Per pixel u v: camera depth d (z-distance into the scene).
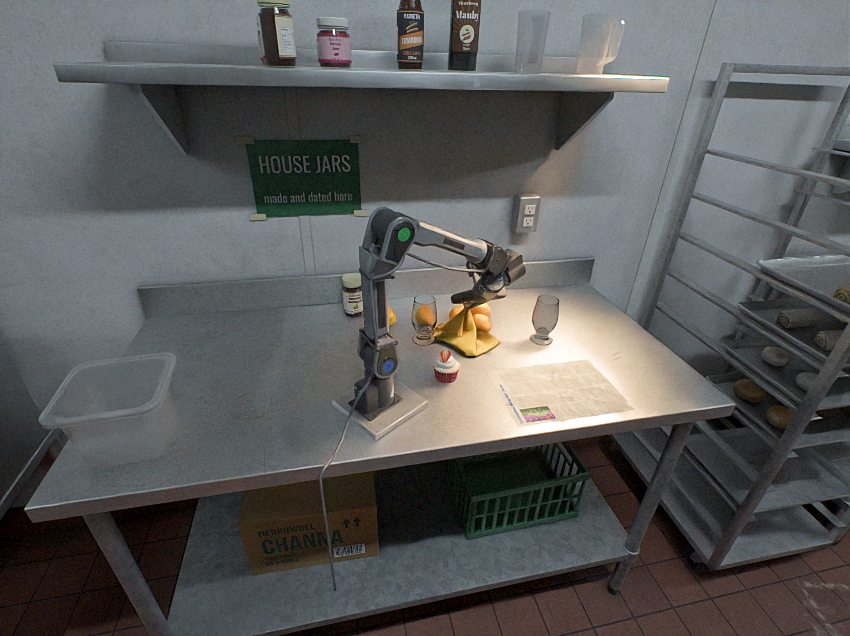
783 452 1.214
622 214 1.551
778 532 1.602
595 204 1.509
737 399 1.441
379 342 0.908
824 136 1.569
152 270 1.303
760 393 1.395
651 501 1.298
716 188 1.581
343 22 0.948
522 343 1.282
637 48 1.285
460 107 1.261
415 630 1.438
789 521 1.643
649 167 1.483
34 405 1.335
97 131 1.106
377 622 1.455
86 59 1.033
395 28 1.133
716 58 1.349
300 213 1.309
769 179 1.610
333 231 1.361
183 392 1.058
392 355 0.926
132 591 1.003
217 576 1.325
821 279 1.246
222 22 1.052
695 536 1.580
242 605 1.257
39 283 1.254
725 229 1.681
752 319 1.328
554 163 1.404
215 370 1.135
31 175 1.122
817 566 1.659
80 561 1.604
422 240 0.863
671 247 1.574
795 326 1.275
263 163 1.220
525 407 1.042
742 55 1.361
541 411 1.032
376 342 0.879
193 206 1.240
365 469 0.911
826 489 1.485
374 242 0.867
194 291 1.343
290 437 0.942
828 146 1.494
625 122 1.387
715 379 1.509
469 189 1.387
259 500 1.279
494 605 1.510
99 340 1.373
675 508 1.678
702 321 1.900
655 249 1.657
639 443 1.964
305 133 1.209
